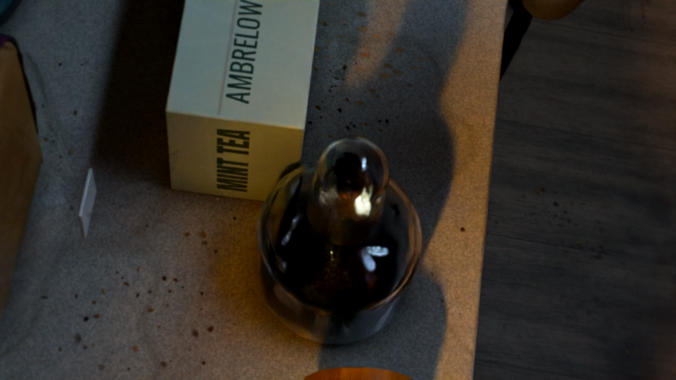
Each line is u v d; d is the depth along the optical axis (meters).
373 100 0.655
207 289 0.596
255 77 0.561
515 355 1.578
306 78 0.564
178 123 0.558
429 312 0.602
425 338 0.595
